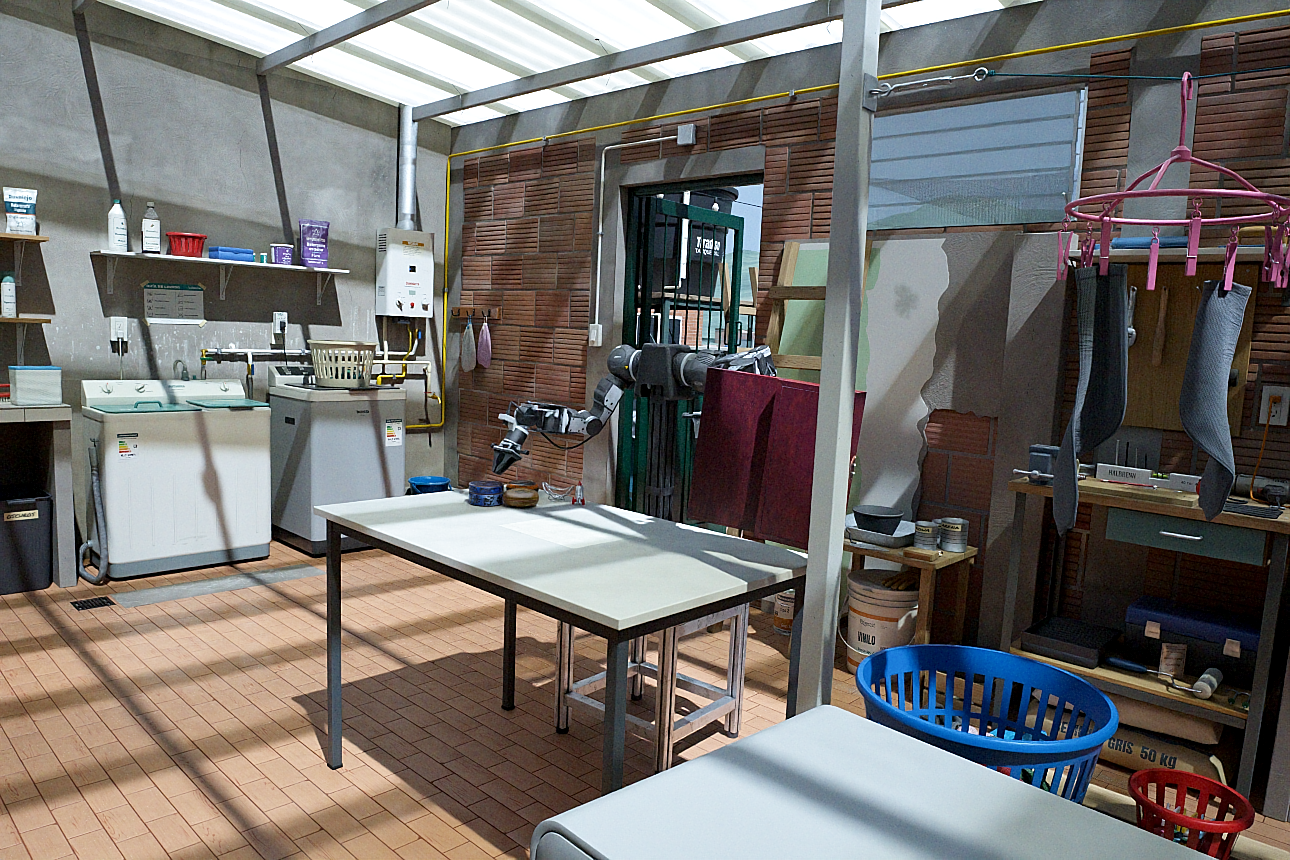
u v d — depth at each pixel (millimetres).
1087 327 1186
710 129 4173
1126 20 2908
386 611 3836
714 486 2036
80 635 3338
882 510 3512
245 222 4769
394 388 4845
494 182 5350
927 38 3402
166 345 4548
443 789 2379
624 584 1780
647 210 4700
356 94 5144
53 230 4107
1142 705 2624
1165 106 2844
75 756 2423
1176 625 2672
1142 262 2924
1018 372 3154
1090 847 685
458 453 5782
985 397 3312
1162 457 2917
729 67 4073
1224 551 2377
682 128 4247
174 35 4385
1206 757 2503
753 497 2006
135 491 4021
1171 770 1484
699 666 3376
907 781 784
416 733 2701
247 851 2041
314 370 4742
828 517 1628
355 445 4692
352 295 5286
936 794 762
